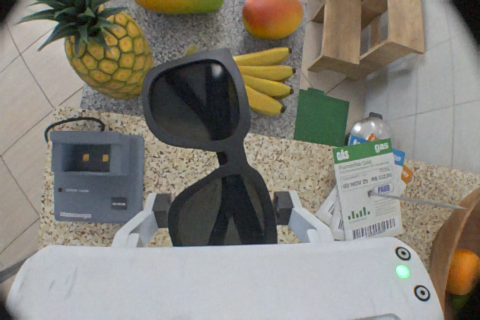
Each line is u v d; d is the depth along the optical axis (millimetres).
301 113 880
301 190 325
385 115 1232
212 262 106
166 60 430
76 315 85
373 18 1245
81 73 293
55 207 264
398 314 87
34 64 1169
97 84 307
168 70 154
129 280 98
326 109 894
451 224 284
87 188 269
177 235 143
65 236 283
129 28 282
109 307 89
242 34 449
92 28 235
